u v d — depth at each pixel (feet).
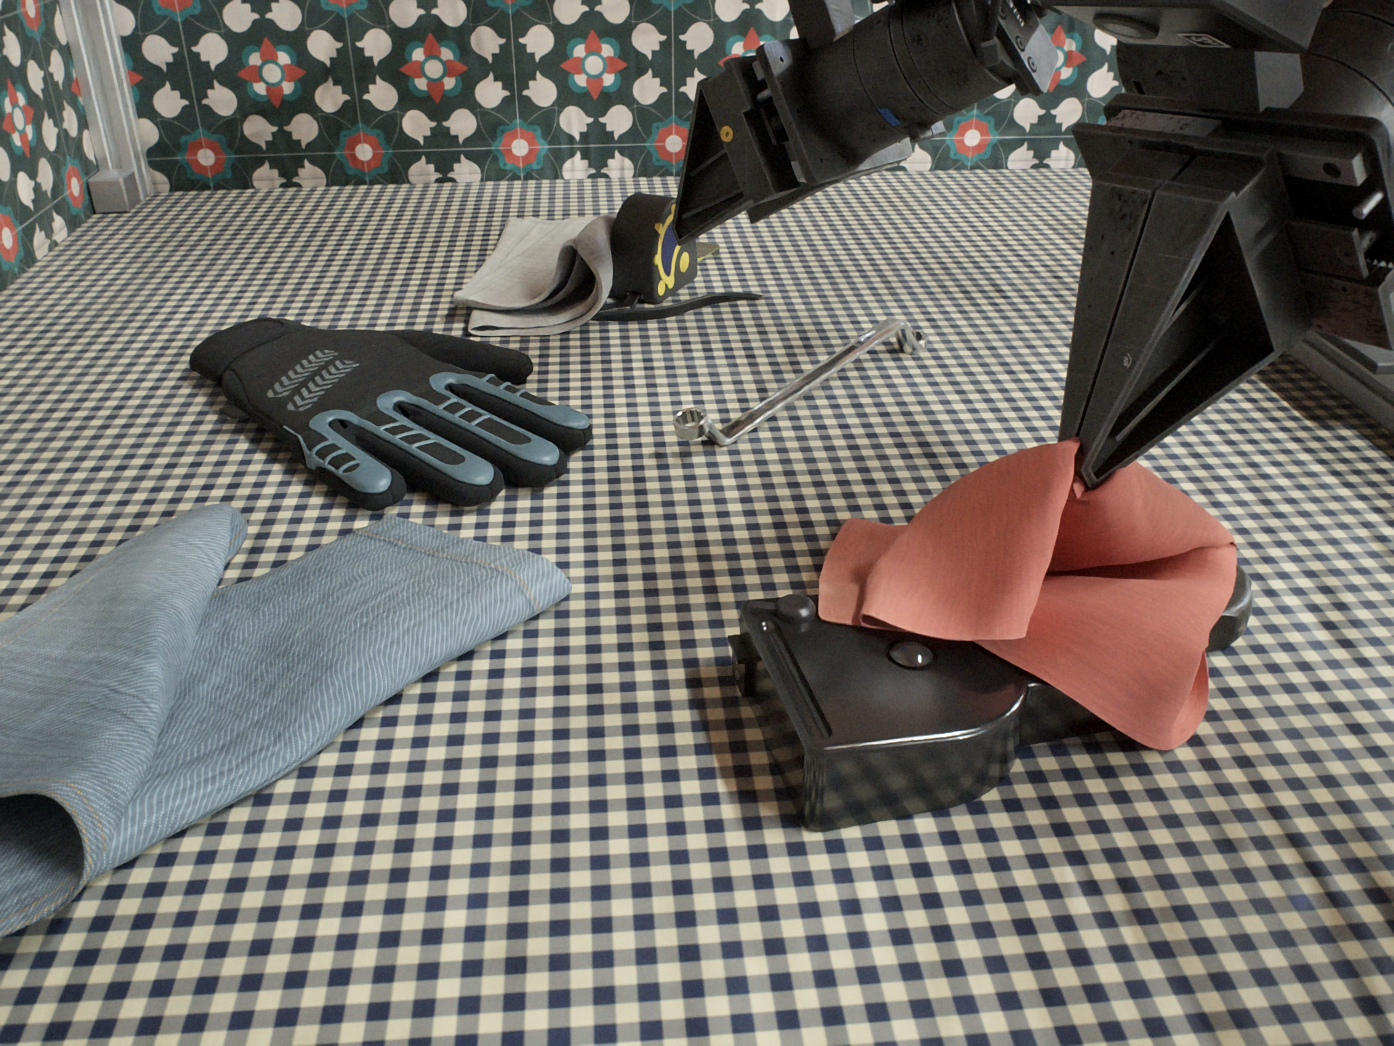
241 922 1.065
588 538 1.634
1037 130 3.296
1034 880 1.107
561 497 1.732
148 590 1.348
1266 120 1.164
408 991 1.003
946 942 1.046
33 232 2.662
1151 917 1.068
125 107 2.982
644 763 1.247
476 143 3.181
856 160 2.036
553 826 1.169
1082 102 3.267
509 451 1.742
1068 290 2.485
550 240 2.690
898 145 2.144
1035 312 2.374
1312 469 1.804
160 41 2.979
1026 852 1.137
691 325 2.313
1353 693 1.341
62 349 2.223
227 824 1.170
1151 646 1.202
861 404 2.003
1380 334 1.200
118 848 1.099
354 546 1.577
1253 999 0.991
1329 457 1.838
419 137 3.159
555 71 3.105
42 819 1.117
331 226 2.884
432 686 1.357
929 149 3.297
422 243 2.764
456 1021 0.977
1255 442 1.882
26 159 2.639
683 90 3.159
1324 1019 0.973
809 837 1.156
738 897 1.091
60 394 2.048
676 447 1.868
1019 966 1.023
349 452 1.720
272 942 1.046
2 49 2.541
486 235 2.814
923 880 1.108
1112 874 1.113
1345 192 1.156
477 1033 0.968
